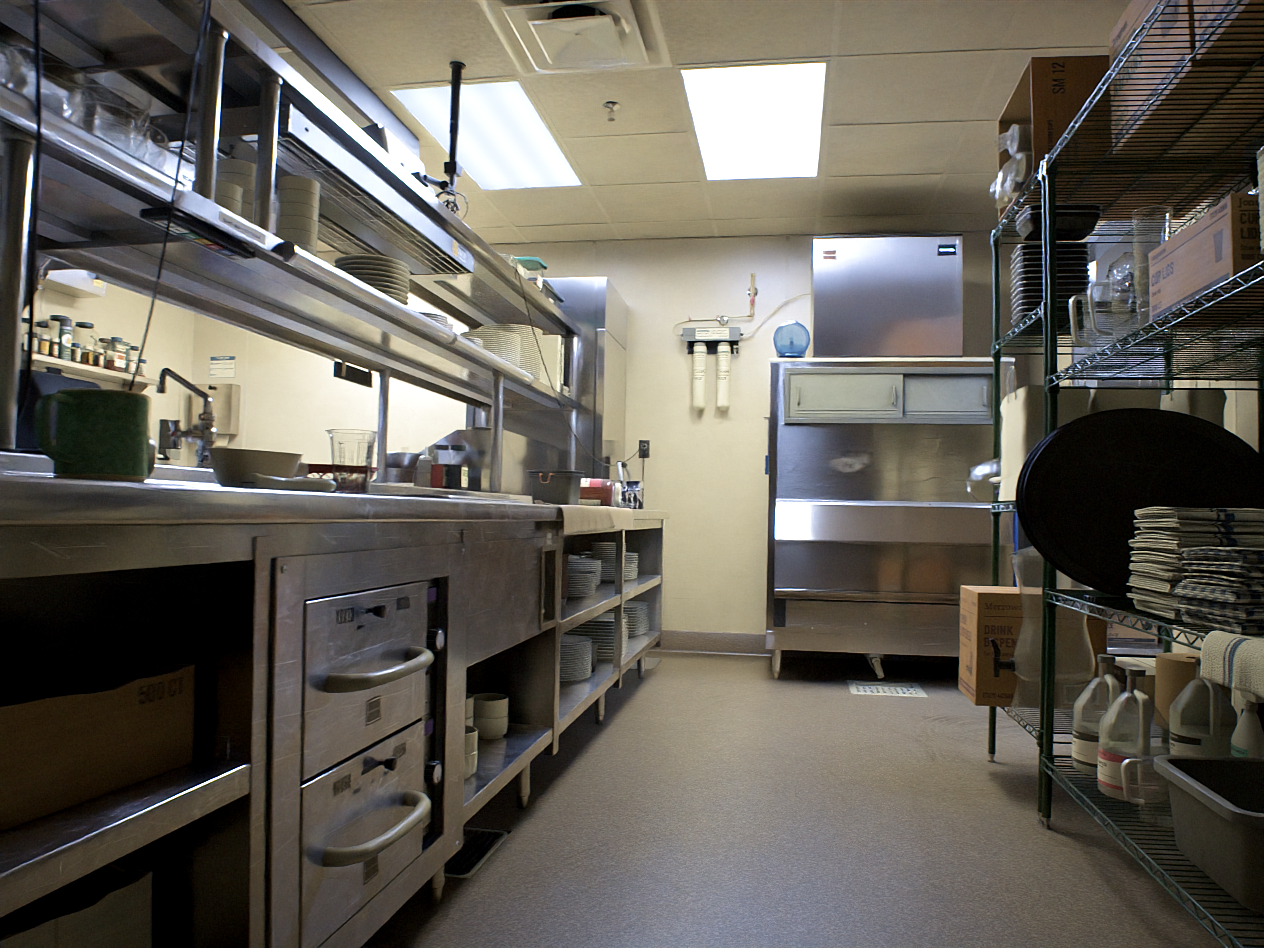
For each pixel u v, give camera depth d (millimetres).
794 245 5440
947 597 4221
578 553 4762
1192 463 2111
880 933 1765
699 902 1905
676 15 3037
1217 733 2140
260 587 1095
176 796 943
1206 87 1988
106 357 5173
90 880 1073
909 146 4075
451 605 1719
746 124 3895
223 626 1090
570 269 5676
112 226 1885
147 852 1098
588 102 3720
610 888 1970
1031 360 5026
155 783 980
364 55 3338
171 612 1103
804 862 2140
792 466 4577
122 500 823
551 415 4948
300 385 5968
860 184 4570
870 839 2301
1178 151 2351
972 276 5254
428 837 1665
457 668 1754
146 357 5667
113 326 5367
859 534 4354
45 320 4843
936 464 4456
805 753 3153
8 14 1709
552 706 2520
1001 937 1745
